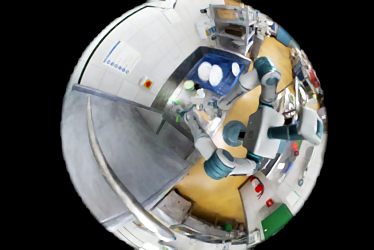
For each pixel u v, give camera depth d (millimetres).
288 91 602
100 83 207
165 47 446
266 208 294
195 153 795
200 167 1635
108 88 297
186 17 208
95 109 150
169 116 919
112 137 167
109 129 176
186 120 491
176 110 545
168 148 371
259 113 331
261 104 346
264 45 979
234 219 1094
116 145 161
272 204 263
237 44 641
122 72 327
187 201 1488
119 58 221
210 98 779
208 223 1201
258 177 974
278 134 188
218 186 1464
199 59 836
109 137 156
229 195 1344
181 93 890
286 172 370
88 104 84
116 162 122
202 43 672
